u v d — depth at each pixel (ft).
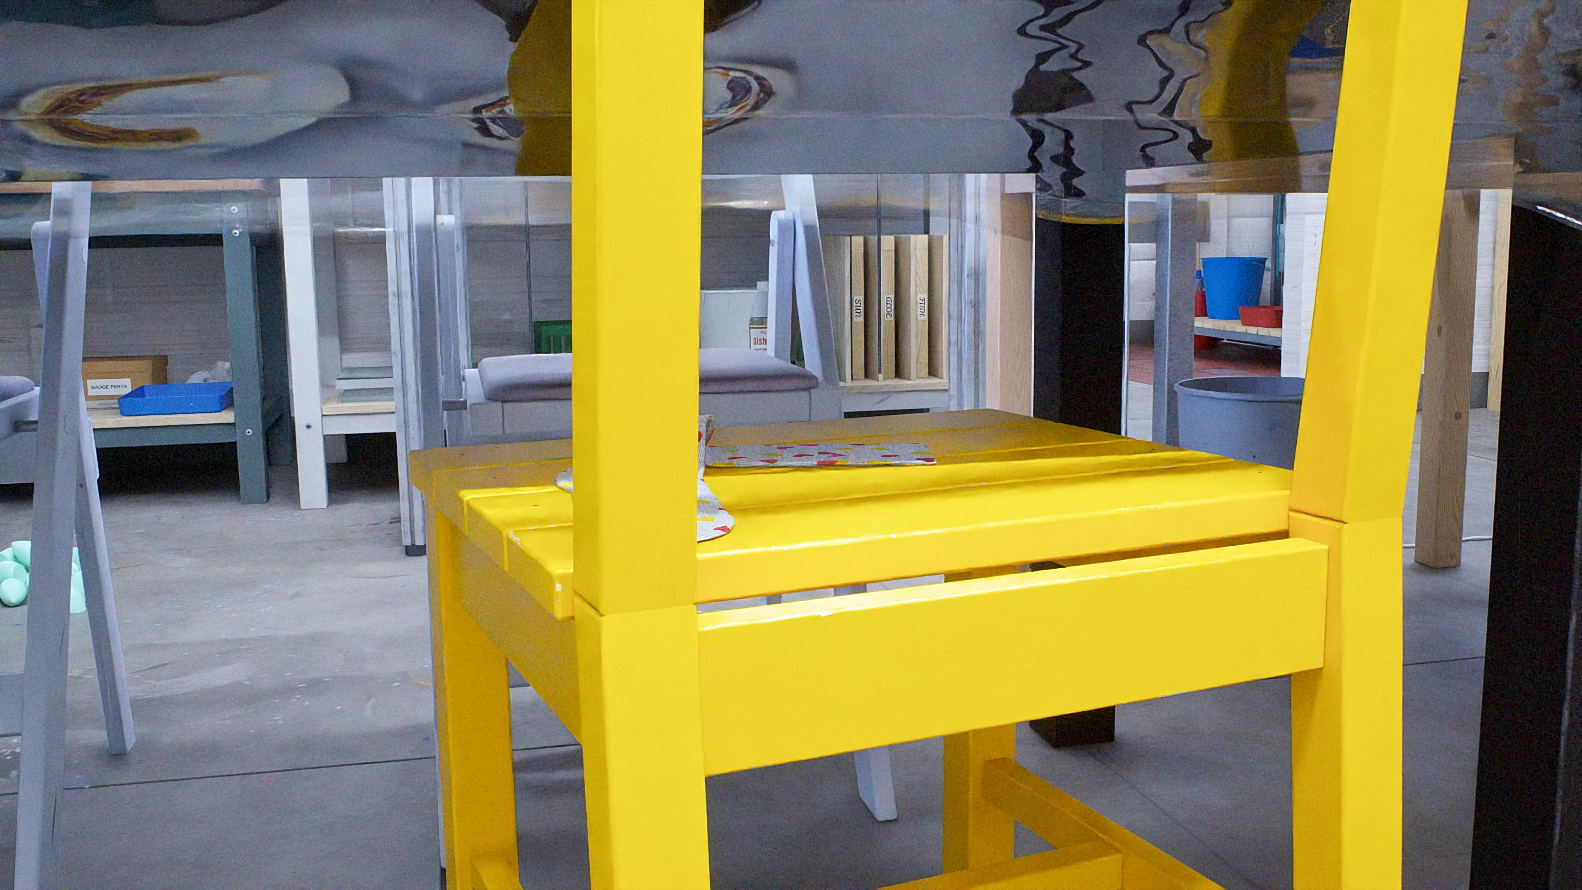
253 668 6.470
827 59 2.333
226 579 8.153
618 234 1.699
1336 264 2.258
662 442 1.783
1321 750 2.364
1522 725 2.949
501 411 4.363
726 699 1.917
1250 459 6.831
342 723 5.731
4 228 9.838
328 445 12.213
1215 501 2.340
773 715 1.948
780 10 2.304
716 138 4.896
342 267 12.307
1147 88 2.467
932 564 2.138
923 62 2.370
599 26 1.636
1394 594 2.338
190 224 10.114
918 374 11.487
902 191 13.361
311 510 10.162
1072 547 2.236
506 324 12.704
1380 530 2.317
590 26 1.656
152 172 4.503
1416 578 7.797
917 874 4.331
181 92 2.118
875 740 2.018
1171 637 2.206
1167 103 2.479
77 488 5.036
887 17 2.346
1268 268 20.892
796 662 1.952
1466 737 5.386
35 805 4.152
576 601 1.904
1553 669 2.856
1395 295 2.217
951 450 2.871
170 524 9.729
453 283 5.190
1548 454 2.844
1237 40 2.493
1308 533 2.358
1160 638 2.198
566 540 2.089
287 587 7.953
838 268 11.211
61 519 4.472
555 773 5.179
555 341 11.901
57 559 4.414
